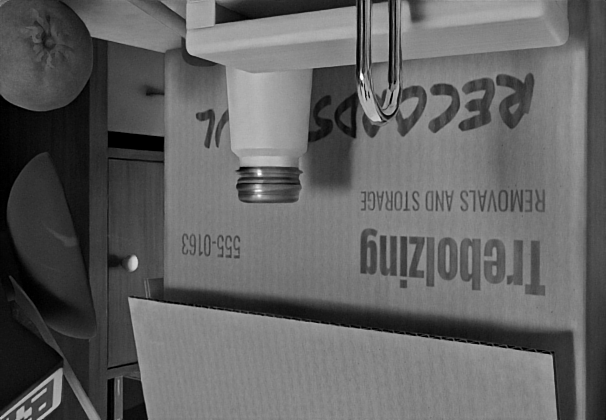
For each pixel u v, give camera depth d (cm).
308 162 50.9
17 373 14.5
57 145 142.0
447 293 44.2
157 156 149.0
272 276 53.1
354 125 48.5
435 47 33.7
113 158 143.1
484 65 42.7
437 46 33.5
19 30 41.9
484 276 42.7
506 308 41.8
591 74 39.3
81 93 137.3
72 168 139.1
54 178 16.3
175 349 55.0
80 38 43.7
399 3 28.5
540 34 31.0
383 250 47.0
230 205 55.7
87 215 136.3
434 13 29.8
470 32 30.8
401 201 46.2
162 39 56.9
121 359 142.4
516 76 41.5
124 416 175.3
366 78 26.3
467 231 43.3
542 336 40.6
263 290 53.6
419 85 45.4
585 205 39.2
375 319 47.4
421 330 45.3
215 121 56.8
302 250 51.3
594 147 39.8
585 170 39.2
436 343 40.3
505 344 41.9
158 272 149.6
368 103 26.6
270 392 49.6
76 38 43.5
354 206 48.5
